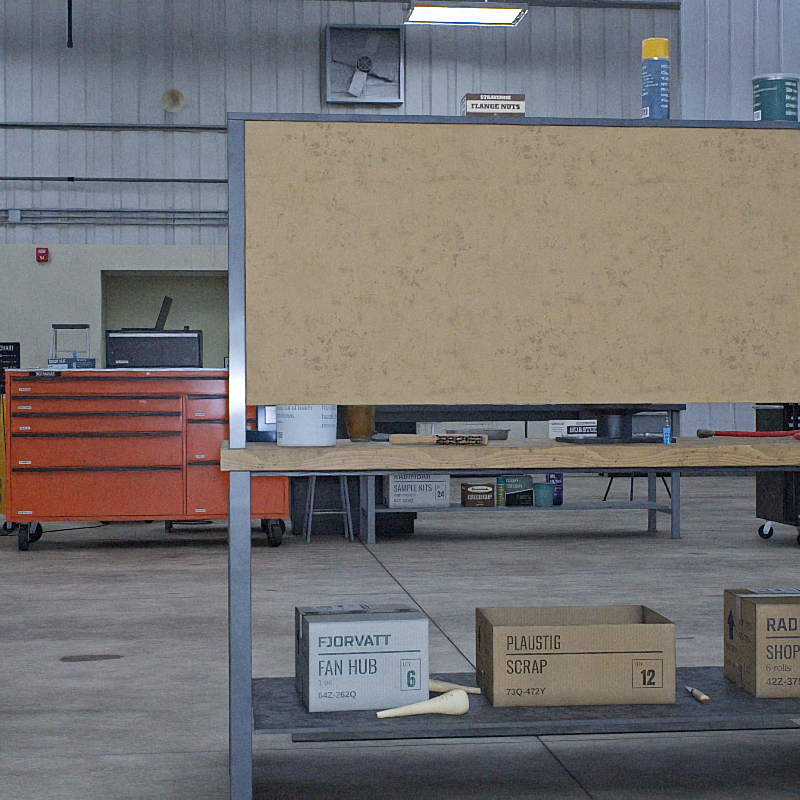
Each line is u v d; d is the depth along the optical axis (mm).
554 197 3569
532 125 3563
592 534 10714
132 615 6844
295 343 3501
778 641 3845
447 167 3540
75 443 9731
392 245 3526
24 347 17337
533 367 3564
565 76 18040
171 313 18414
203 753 4191
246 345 3489
